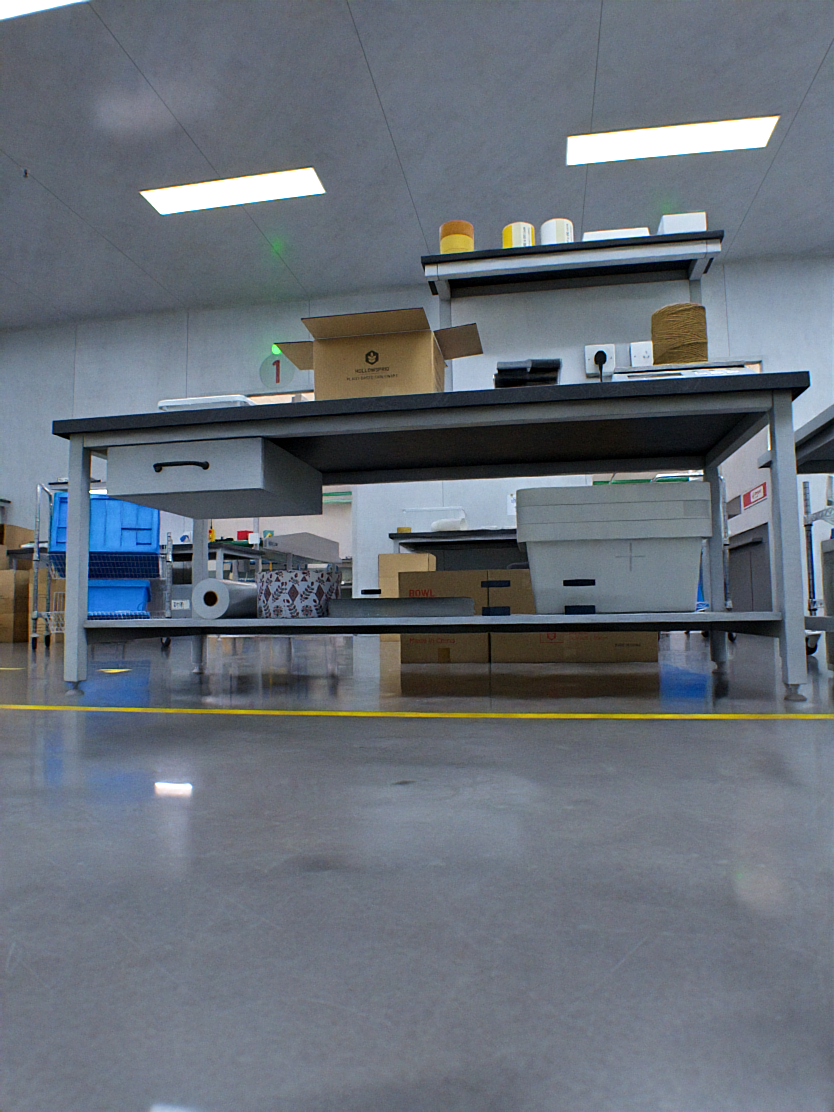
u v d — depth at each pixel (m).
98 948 0.416
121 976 0.383
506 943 0.421
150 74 3.704
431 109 4.037
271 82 3.796
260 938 0.431
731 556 7.492
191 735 1.172
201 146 4.323
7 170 4.480
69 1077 0.294
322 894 0.500
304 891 0.506
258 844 0.612
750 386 1.508
